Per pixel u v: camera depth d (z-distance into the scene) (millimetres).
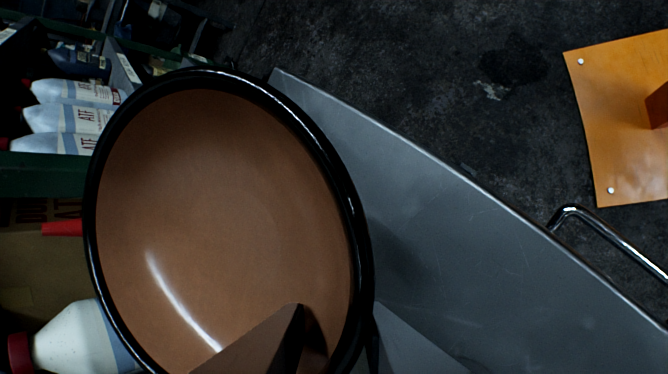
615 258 657
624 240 166
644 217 604
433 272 174
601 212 691
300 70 1475
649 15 547
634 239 622
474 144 955
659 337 90
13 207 287
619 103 635
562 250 127
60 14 2051
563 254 127
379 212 198
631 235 629
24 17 607
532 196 832
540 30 779
